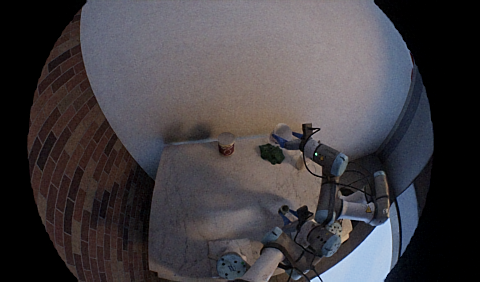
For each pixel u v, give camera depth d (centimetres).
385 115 89.0
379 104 74.9
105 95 52.3
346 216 20.4
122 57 40.1
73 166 31.2
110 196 61.9
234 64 57.5
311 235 24.6
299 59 54.9
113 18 18.4
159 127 81.7
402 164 82.1
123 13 19.7
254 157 79.6
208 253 43.3
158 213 54.5
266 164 75.9
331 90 69.7
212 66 57.1
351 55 44.7
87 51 23.2
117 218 61.9
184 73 57.6
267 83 67.0
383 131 121.8
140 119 73.7
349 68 53.2
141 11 24.3
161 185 65.8
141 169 114.9
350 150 144.4
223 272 24.1
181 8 30.5
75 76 24.1
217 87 66.7
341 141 121.0
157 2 23.6
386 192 14.3
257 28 42.8
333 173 25.6
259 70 60.8
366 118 93.1
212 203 60.4
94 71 36.7
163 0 23.8
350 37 34.0
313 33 40.9
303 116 87.9
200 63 55.0
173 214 55.2
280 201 60.1
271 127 93.9
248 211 57.5
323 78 63.0
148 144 92.4
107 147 67.0
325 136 109.5
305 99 76.2
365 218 16.2
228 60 55.6
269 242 24.1
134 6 19.7
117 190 71.9
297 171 71.8
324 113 86.5
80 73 27.8
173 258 39.5
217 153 81.9
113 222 55.7
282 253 20.1
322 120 92.3
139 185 106.2
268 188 65.5
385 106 75.8
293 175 70.1
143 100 64.0
